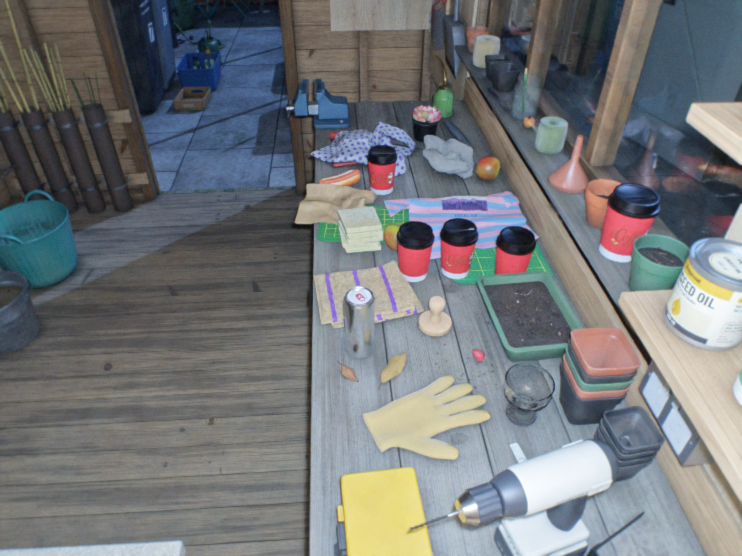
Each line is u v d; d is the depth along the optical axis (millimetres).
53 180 3008
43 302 2555
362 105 2104
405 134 1760
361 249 1356
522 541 730
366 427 963
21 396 2124
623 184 958
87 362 2265
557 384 1039
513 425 966
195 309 2523
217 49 5059
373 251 1373
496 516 622
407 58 2930
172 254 2852
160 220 3104
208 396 2133
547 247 1357
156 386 2169
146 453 1932
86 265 2778
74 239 2957
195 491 1822
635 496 860
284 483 1848
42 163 2945
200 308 2528
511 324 1111
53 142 2931
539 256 1348
